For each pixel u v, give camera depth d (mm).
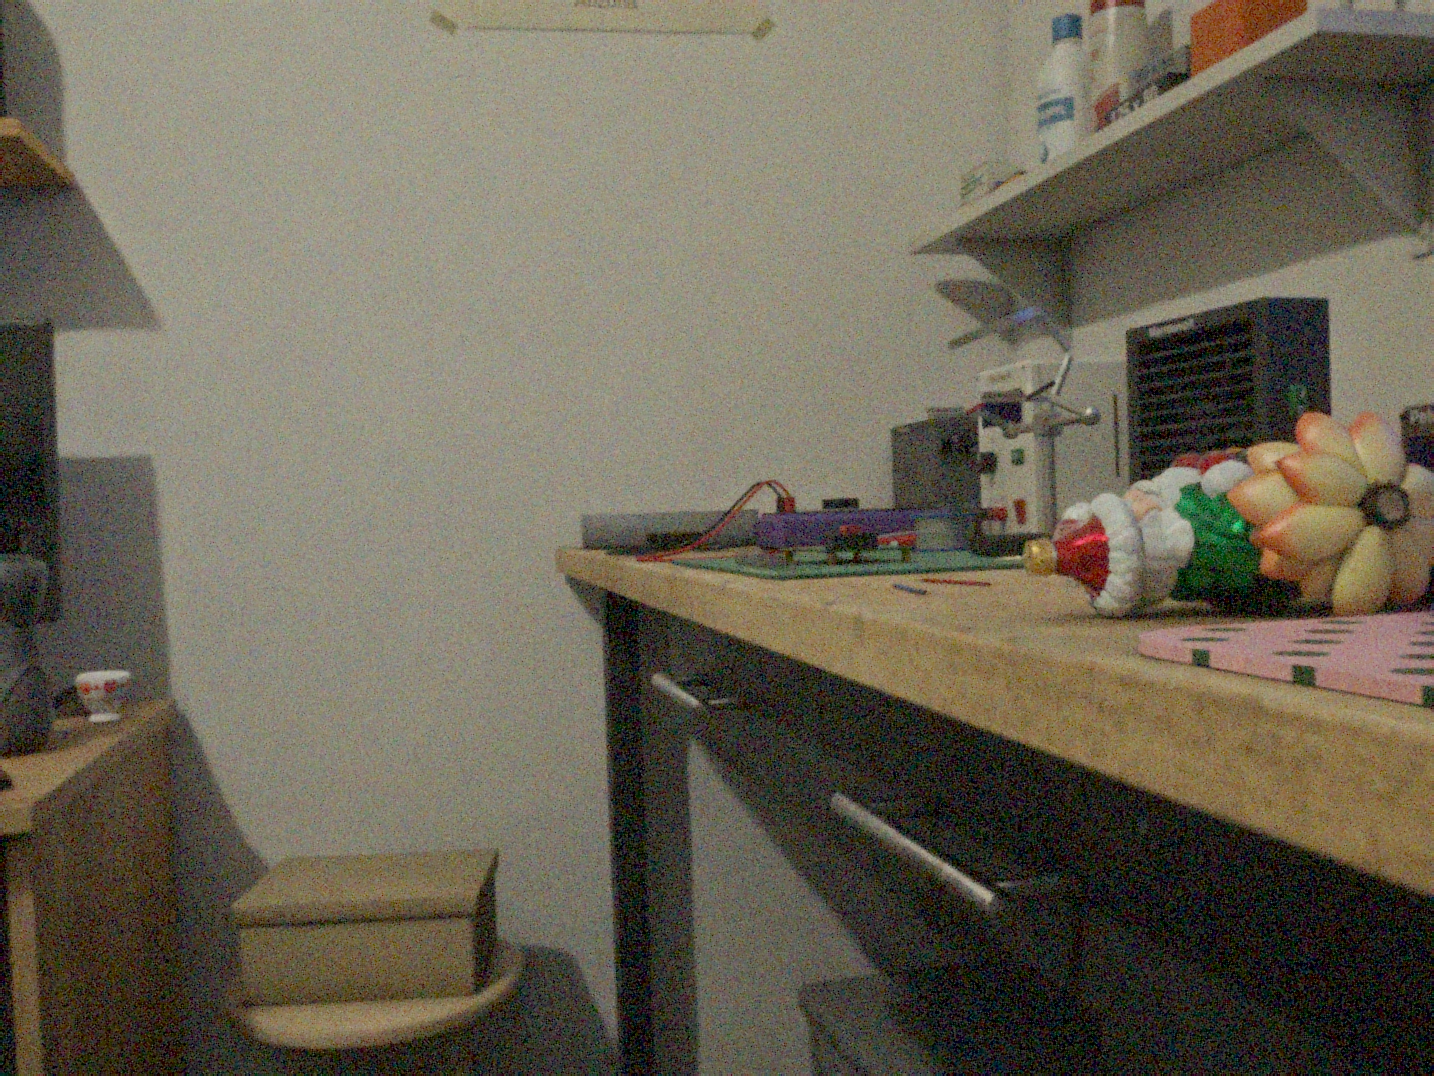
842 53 1738
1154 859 399
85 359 1546
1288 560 386
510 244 1649
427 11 1622
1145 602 433
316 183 1598
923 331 1770
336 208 1603
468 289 1639
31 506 1361
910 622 455
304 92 1593
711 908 1722
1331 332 1173
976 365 1787
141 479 1562
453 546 1642
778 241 1724
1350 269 1146
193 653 1578
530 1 1647
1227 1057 365
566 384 1668
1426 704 238
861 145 1746
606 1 1667
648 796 1701
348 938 1344
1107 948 429
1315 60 986
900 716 609
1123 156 1249
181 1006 1558
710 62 1700
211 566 1580
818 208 1735
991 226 1549
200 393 1574
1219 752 278
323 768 1613
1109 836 425
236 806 1592
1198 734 285
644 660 1696
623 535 1476
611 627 1595
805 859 1748
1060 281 1641
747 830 1730
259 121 1582
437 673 1640
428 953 1348
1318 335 889
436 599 1638
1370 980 308
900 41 1755
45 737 1202
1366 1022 310
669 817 1707
